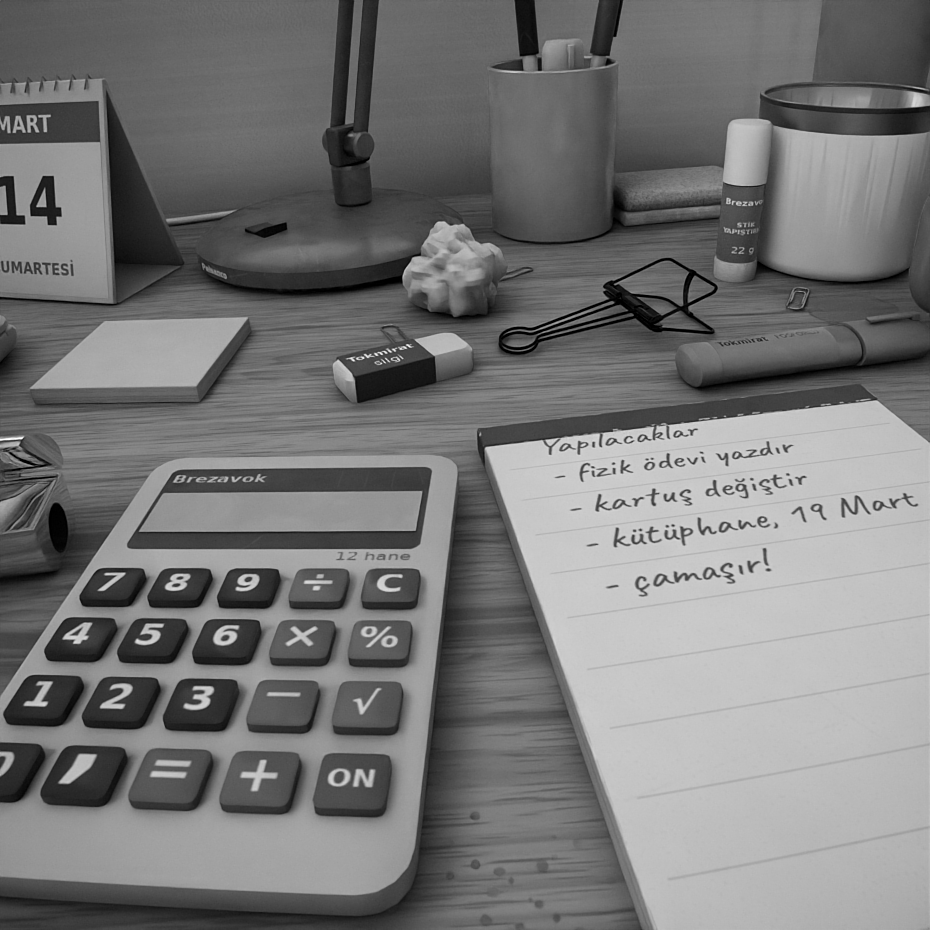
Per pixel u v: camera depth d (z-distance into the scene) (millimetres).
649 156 636
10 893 160
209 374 365
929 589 218
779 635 207
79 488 301
